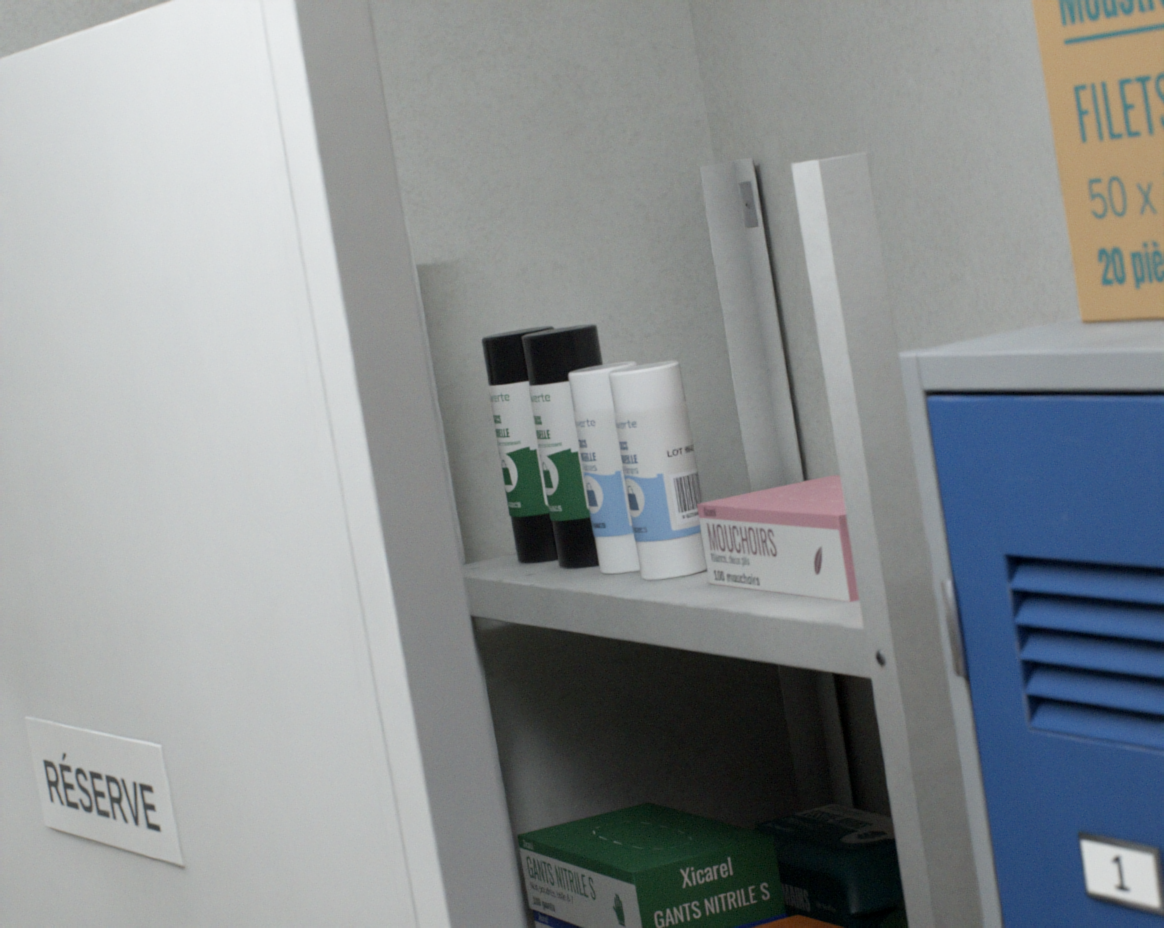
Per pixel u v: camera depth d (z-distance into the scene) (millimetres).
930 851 2121
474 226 2897
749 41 2891
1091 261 1705
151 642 2094
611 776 2970
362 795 1857
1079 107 1687
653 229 2972
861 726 2949
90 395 2104
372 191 1765
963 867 2132
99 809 2235
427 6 2871
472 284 2898
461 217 2891
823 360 2114
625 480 2538
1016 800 1697
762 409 2955
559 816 2949
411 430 1778
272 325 1839
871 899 2704
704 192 2924
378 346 1768
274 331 1838
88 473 2133
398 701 1791
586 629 2546
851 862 2710
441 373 2888
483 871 1804
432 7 2873
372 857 1862
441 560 1789
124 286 2018
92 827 2257
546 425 2669
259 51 1786
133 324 2017
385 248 1769
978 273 2622
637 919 2612
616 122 2953
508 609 2680
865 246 2087
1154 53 1624
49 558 2230
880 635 2116
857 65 2730
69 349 2121
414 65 2868
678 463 2519
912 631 2110
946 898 2127
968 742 1731
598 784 2964
